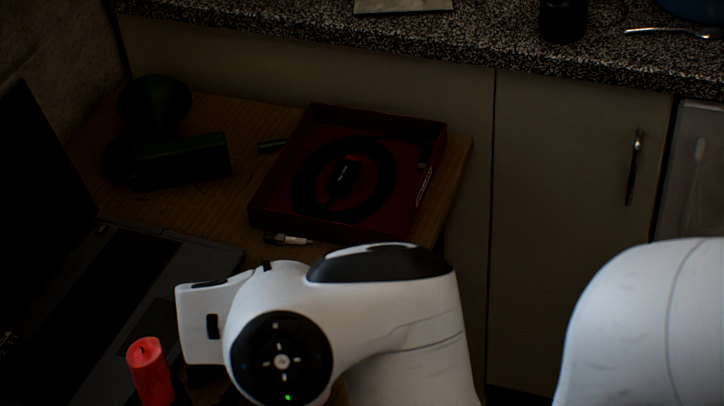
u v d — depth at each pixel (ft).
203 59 5.409
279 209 4.689
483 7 4.957
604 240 5.331
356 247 2.493
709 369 1.667
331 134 5.091
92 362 3.984
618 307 1.805
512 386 6.415
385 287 2.307
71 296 4.259
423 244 4.482
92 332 4.102
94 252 4.460
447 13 4.933
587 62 4.580
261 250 4.505
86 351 4.034
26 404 3.851
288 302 2.213
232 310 2.362
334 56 5.103
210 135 4.755
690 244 1.818
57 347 4.057
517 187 5.282
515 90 4.872
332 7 5.029
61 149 4.409
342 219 4.606
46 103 5.034
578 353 1.884
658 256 1.821
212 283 2.704
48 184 4.341
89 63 5.339
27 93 4.227
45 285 4.323
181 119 5.197
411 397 2.320
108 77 5.541
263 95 5.442
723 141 4.681
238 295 2.568
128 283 4.299
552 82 4.771
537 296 5.786
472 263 5.788
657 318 1.738
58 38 5.036
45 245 4.330
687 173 4.868
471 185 5.387
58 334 4.103
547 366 6.172
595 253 5.415
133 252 4.440
